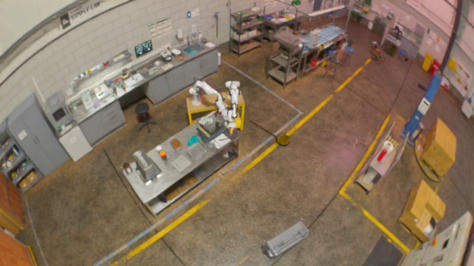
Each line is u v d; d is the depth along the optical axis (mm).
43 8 2498
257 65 6760
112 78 4864
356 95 6119
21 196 3682
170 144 3981
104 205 3944
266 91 6030
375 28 9670
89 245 3364
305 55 5825
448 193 3893
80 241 3376
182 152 3885
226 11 6020
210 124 4001
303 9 8432
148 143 4925
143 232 3691
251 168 4604
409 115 5736
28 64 2914
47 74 3450
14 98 2948
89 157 4622
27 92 3205
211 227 3836
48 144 3881
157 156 3820
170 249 3536
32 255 2662
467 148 4873
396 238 3455
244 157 4762
